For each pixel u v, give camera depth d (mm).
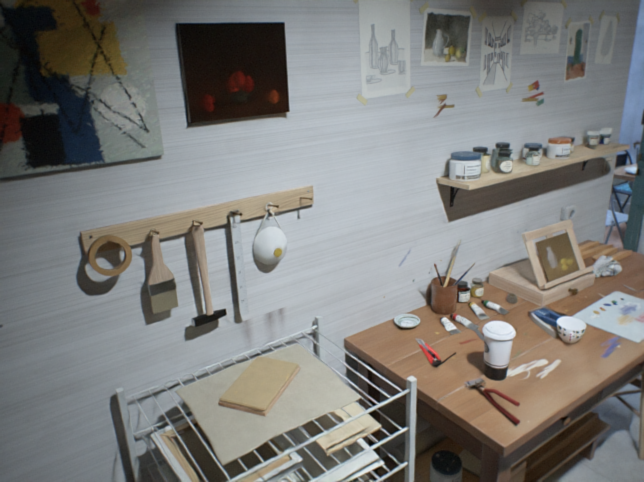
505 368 1599
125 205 1324
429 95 1820
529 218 2372
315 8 1481
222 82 1364
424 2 1699
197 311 1522
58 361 1331
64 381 1354
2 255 1195
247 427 1292
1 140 1120
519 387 1578
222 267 1531
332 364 1898
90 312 1345
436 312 2030
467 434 1546
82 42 1157
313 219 1675
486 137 2053
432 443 2143
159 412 1539
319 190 1658
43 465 1381
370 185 1775
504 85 2030
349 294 1854
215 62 1340
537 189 2347
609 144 2419
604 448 2412
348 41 1573
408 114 1788
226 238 1513
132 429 1503
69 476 1431
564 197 2494
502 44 1962
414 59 1739
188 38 1285
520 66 2057
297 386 1442
